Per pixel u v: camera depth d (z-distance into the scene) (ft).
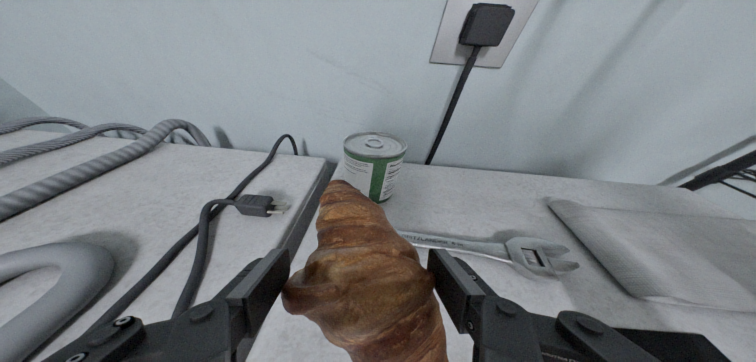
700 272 0.650
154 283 0.545
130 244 0.632
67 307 0.447
